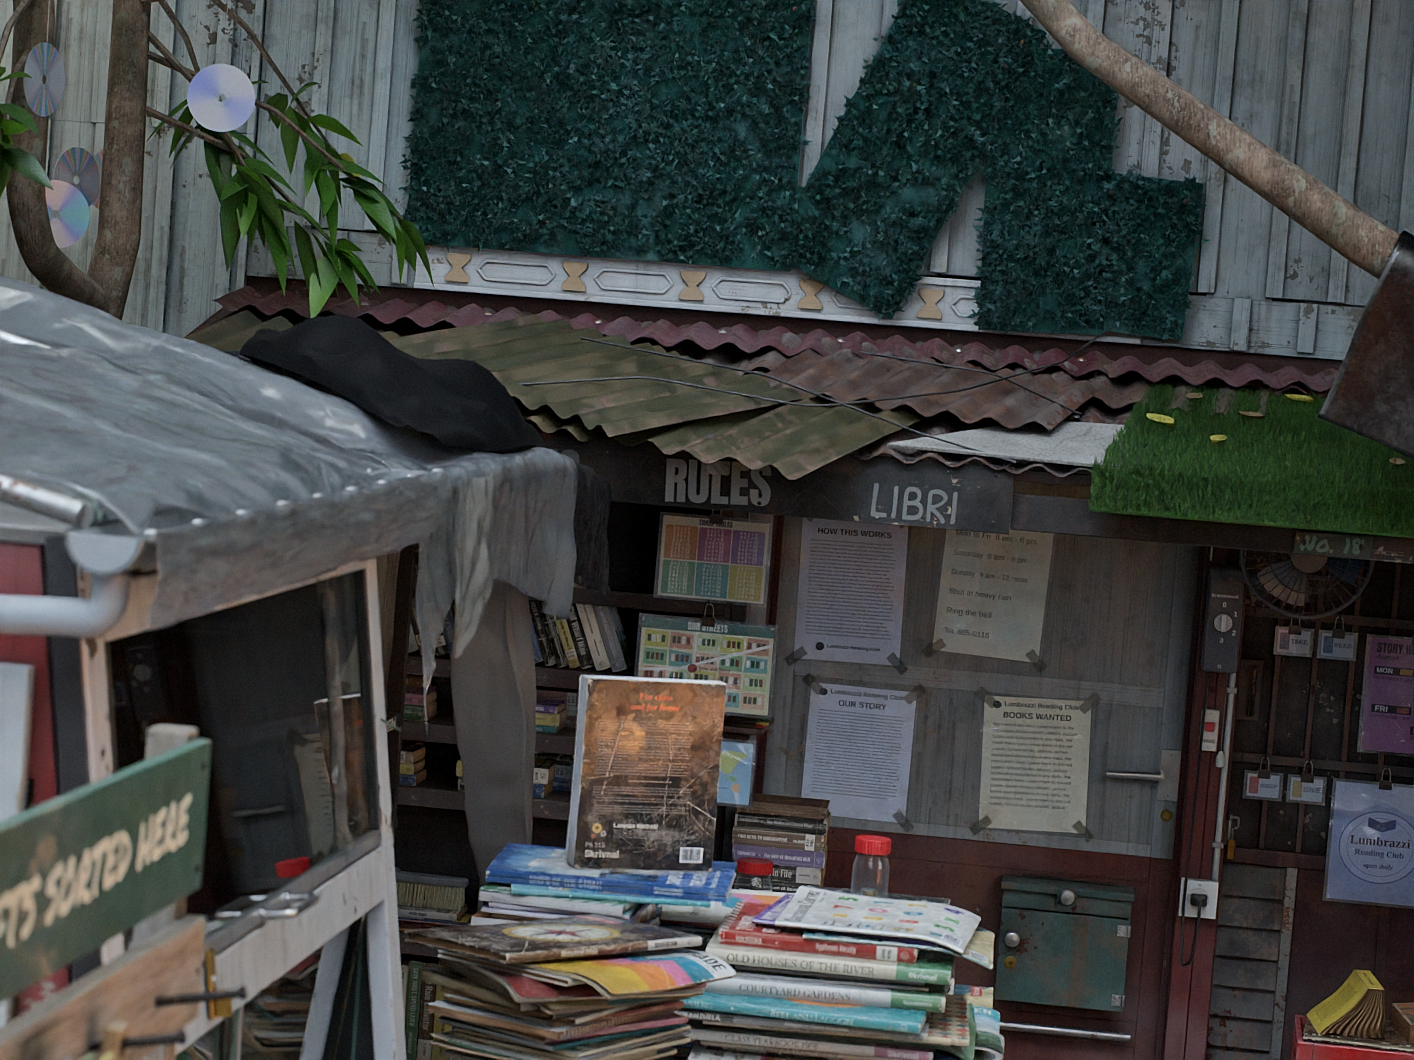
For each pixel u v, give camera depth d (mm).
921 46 6338
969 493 5637
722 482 5687
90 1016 2271
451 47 6460
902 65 6350
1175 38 6322
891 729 6580
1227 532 5602
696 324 6396
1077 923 6461
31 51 5385
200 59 6551
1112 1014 6560
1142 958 6545
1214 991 6616
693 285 6444
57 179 6045
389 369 4639
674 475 5696
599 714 4703
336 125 6288
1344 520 5476
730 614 6317
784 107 6393
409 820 6588
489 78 6450
